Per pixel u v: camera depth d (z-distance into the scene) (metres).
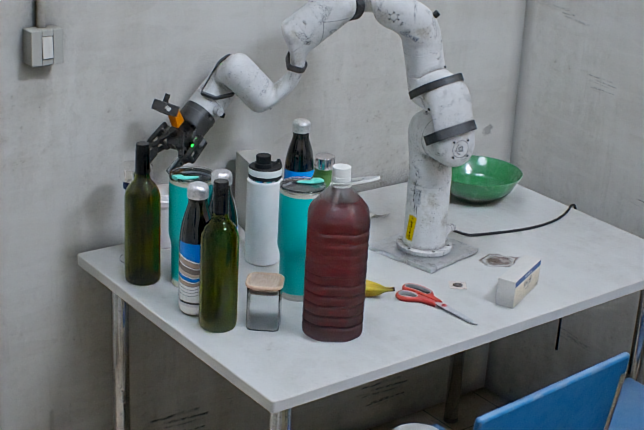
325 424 3.418
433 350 2.400
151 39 2.698
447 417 3.576
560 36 3.287
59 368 2.827
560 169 3.378
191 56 2.775
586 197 3.319
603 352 3.367
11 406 2.779
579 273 2.776
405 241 2.822
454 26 3.231
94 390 2.907
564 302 2.629
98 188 2.739
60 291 2.764
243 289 2.609
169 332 2.446
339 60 3.036
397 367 2.351
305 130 2.816
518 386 3.666
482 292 2.656
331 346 2.392
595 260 2.850
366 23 3.049
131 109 2.725
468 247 2.853
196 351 2.372
